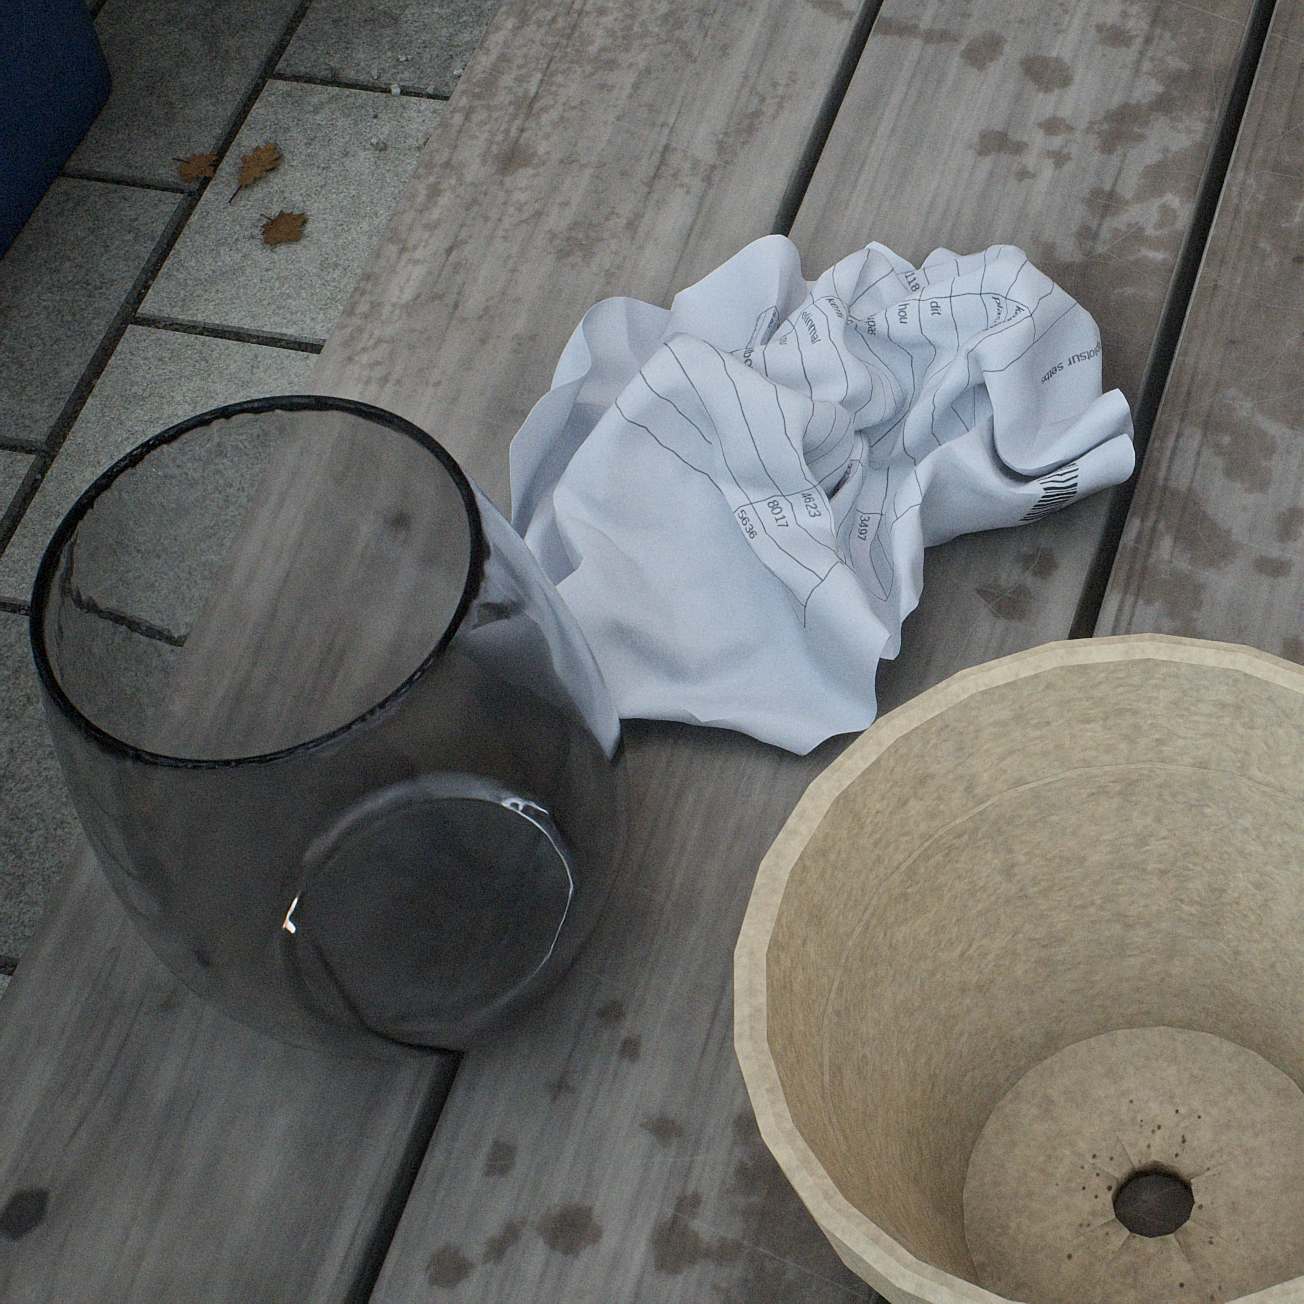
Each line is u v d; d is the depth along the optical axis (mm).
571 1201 547
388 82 2015
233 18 2061
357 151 1977
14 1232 547
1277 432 647
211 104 2010
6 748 1701
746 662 608
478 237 692
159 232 1939
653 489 602
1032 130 705
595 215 695
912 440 626
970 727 489
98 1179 553
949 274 644
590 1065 564
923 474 603
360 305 681
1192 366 659
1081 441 617
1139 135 703
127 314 1904
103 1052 569
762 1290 535
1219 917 530
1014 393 615
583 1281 538
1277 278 673
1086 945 536
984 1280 526
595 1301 535
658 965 576
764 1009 452
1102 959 540
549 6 738
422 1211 547
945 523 621
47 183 1961
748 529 595
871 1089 496
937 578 628
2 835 1665
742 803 597
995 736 493
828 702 605
